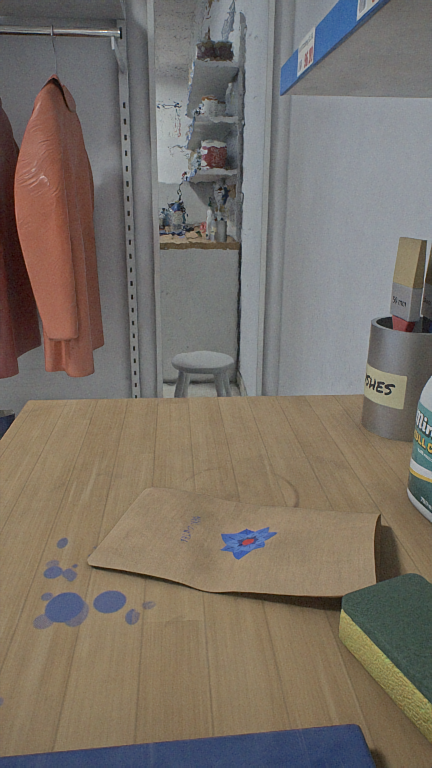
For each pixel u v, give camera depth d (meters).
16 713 0.312
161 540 0.449
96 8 1.708
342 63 0.519
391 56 0.491
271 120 1.978
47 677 0.335
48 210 1.438
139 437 0.667
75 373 1.623
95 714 0.312
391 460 0.614
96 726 0.304
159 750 0.270
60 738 0.298
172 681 0.333
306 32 1.714
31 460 0.608
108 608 0.391
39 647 0.357
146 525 0.468
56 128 1.419
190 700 0.321
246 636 0.368
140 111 1.938
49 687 0.328
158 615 0.385
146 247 2.087
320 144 1.576
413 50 0.470
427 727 0.295
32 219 1.441
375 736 0.300
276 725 0.306
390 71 0.550
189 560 0.432
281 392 2.220
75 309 1.517
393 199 1.062
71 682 0.332
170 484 0.560
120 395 2.267
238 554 0.443
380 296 1.138
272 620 0.382
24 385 2.224
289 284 2.031
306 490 0.550
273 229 2.100
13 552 0.452
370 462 0.609
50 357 1.639
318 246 1.616
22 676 0.336
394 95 0.681
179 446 0.644
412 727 0.305
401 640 0.323
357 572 0.387
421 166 0.940
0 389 2.222
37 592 0.407
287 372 2.094
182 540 0.453
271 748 0.272
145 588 0.412
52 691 0.326
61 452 0.627
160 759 0.266
